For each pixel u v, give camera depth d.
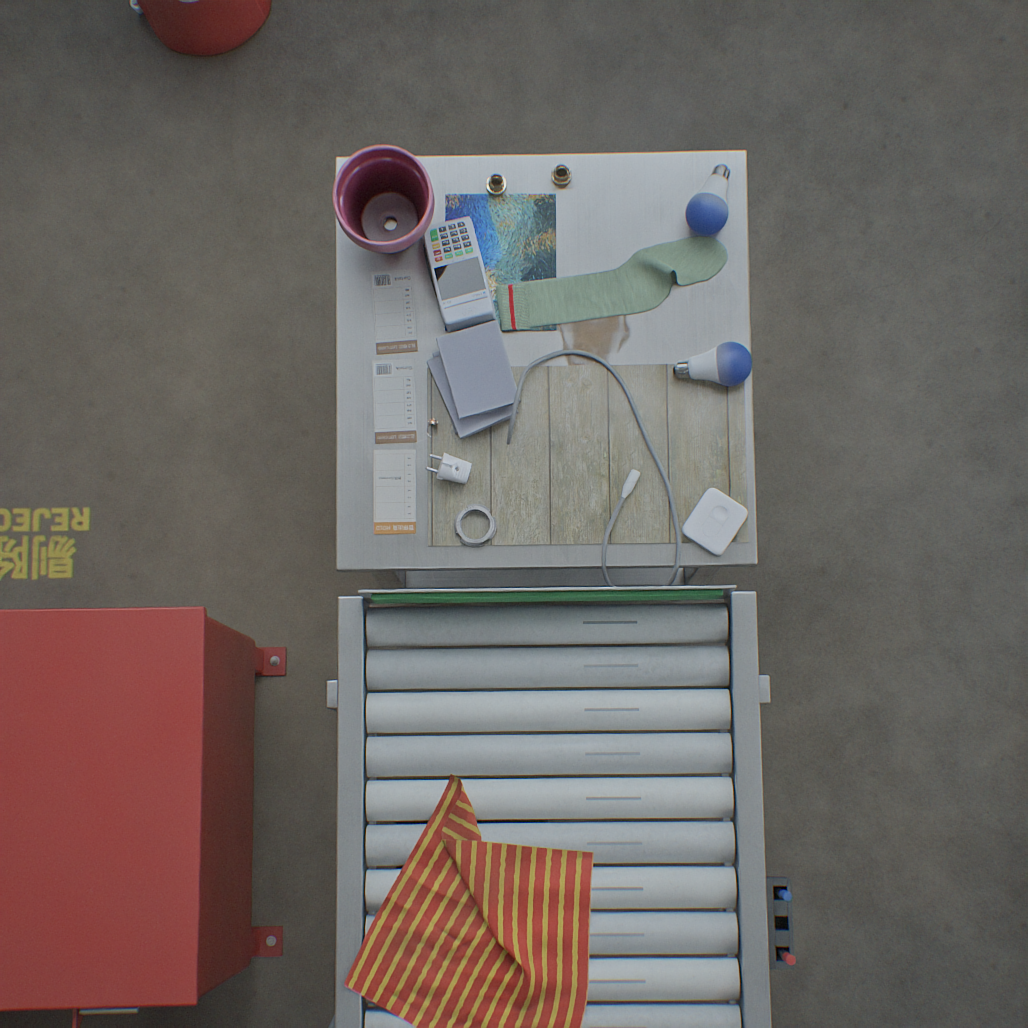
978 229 3.367
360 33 3.436
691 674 2.551
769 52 3.419
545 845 2.520
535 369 2.627
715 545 2.572
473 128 3.409
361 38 3.435
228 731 2.844
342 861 2.509
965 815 3.225
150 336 3.365
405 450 2.616
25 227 3.396
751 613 2.546
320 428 3.337
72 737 2.610
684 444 2.609
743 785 2.514
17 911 2.579
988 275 3.355
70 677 2.621
